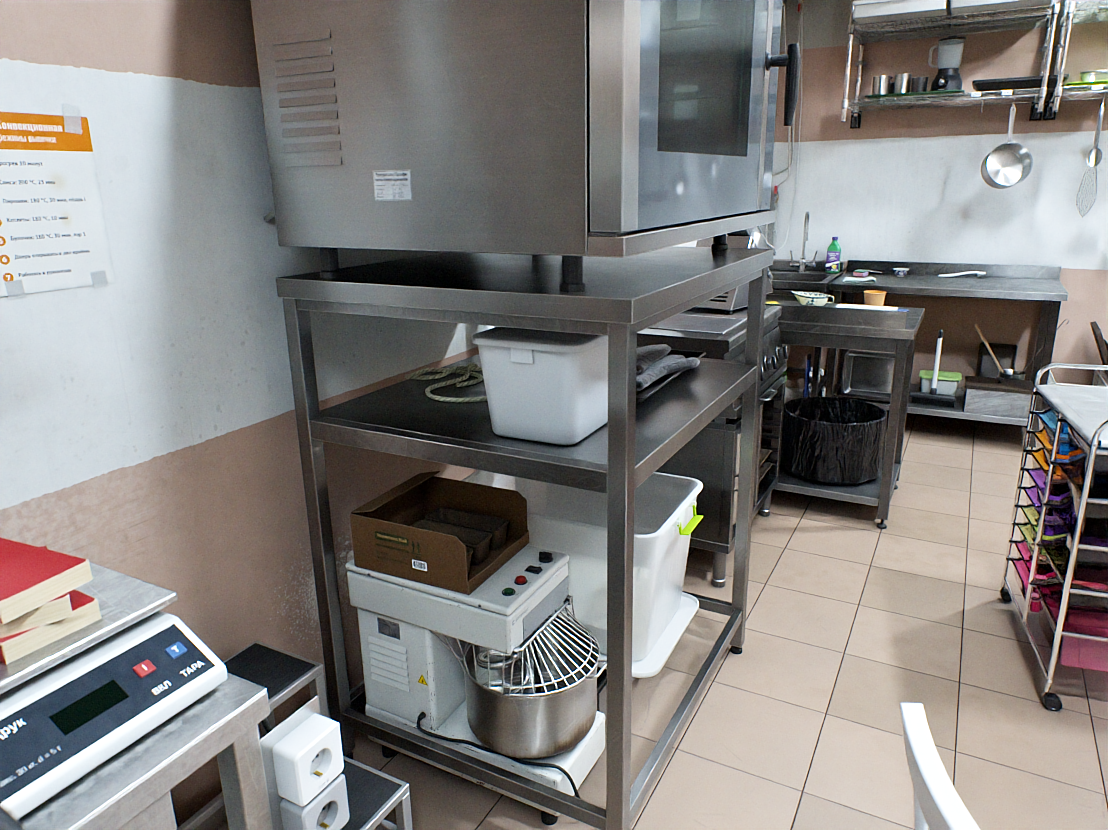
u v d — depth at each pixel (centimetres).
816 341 328.5
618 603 149.3
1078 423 214.3
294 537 197.3
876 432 341.2
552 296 137.5
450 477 256.0
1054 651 216.6
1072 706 222.2
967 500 363.0
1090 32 410.6
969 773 198.2
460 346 252.0
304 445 180.2
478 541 192.7
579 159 126.6
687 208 153.2
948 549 316.1
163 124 152.8
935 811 78.2
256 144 172.7
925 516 346.9
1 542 99.0
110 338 148.6
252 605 187.7
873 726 215.6
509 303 142.2
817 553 314.8
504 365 156.7
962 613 270.1
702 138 172.1
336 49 143.8
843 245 495.5
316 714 110.9
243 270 173.7
